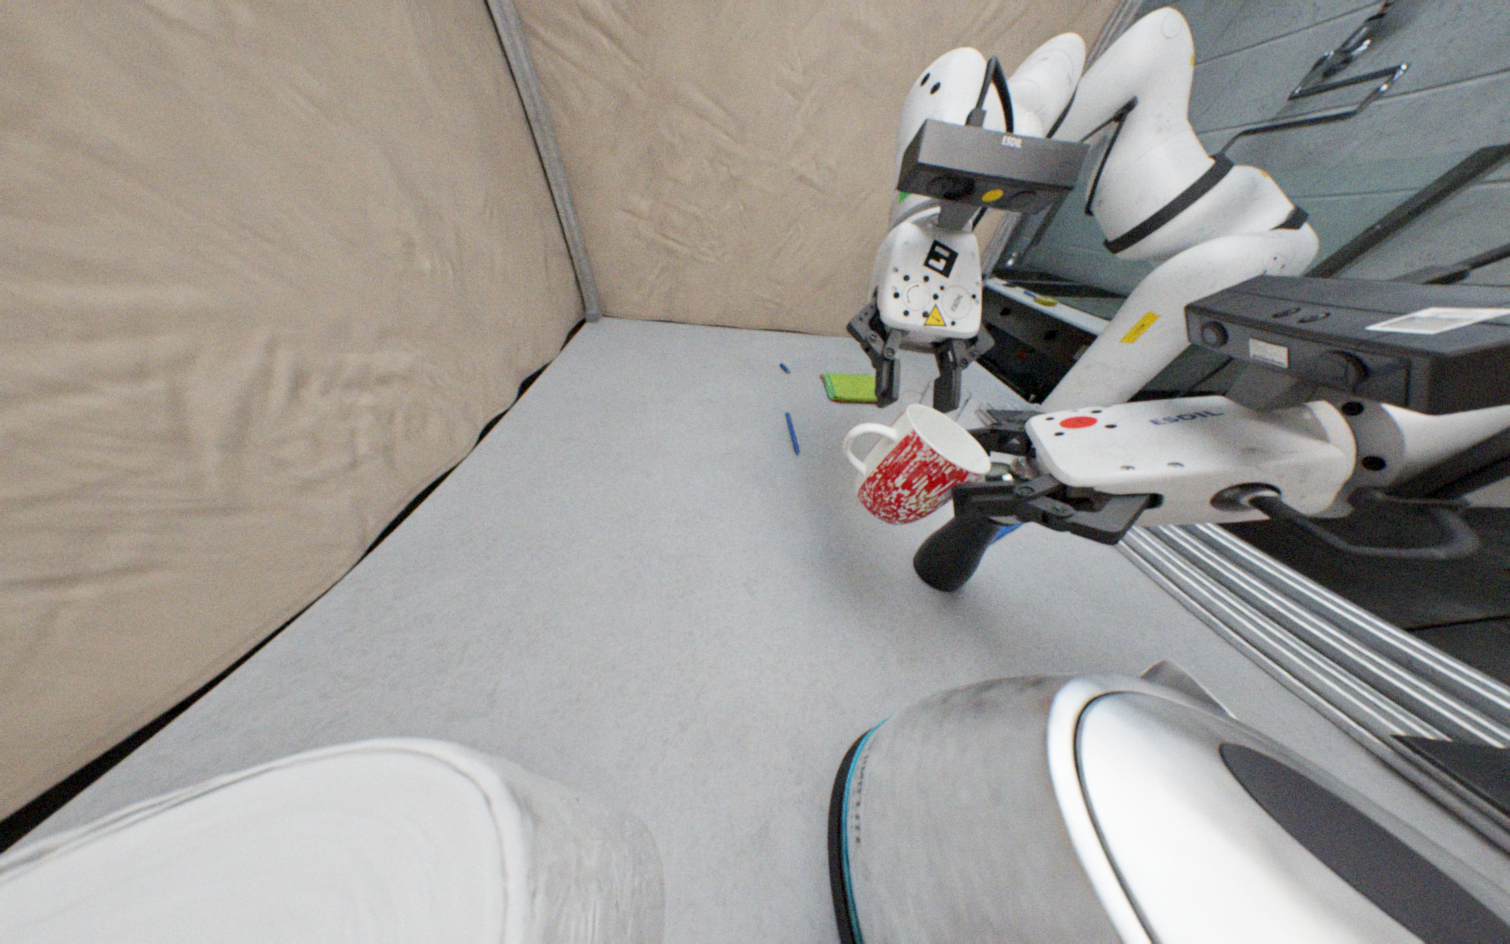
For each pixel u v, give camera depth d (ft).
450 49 1.856
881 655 1.210
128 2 1.029
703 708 1.037
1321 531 0.617
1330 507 0.783
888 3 2.273
